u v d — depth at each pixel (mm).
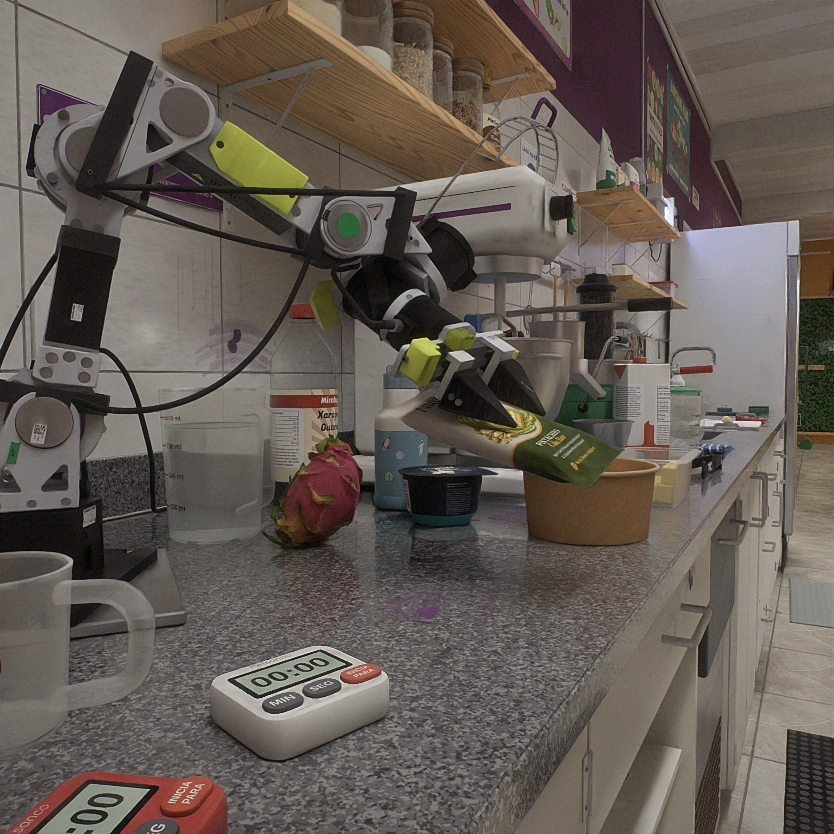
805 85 4866
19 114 772
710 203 5714
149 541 738
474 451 573
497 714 355
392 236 604
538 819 441
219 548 706
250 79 1000
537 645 446
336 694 334
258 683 345
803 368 10384
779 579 3699
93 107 515
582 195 2452
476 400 563
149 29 918
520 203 964
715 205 5993
